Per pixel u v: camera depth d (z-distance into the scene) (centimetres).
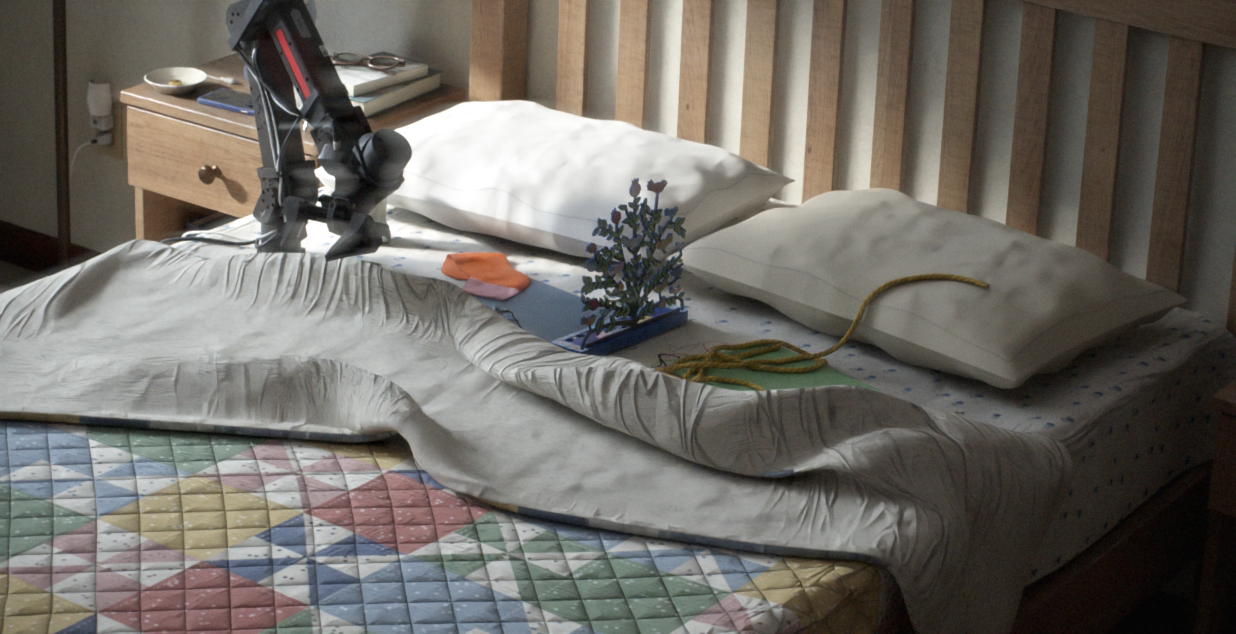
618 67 495.3
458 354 409.1
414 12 525.8
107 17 571.3
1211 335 432.7
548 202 445.0
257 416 385.7
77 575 344.8
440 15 522.6
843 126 480.5
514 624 338.8
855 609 353.9
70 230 565.8
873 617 357.5
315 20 520.2
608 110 507.2
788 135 487.3
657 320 422.8
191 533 356.7
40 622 333.5
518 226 446.0
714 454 375.5
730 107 492.4
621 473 375.7
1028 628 393.8
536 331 422.2
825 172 477.5
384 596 343.8
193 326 414.9
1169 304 425.0
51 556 349.1
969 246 424.9
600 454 380.7
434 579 348.4
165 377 390.3
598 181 447.8
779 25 482.1
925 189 474.9
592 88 507.8
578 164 452.5
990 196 468.3
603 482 373.1
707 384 405.5
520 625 338.6
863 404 381.1
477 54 508.4
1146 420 418.2
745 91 481.9
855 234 428.2
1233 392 407.6
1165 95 438.0
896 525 362.5
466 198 450.2
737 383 404.5
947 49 465.1
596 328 412.8
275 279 425.3
